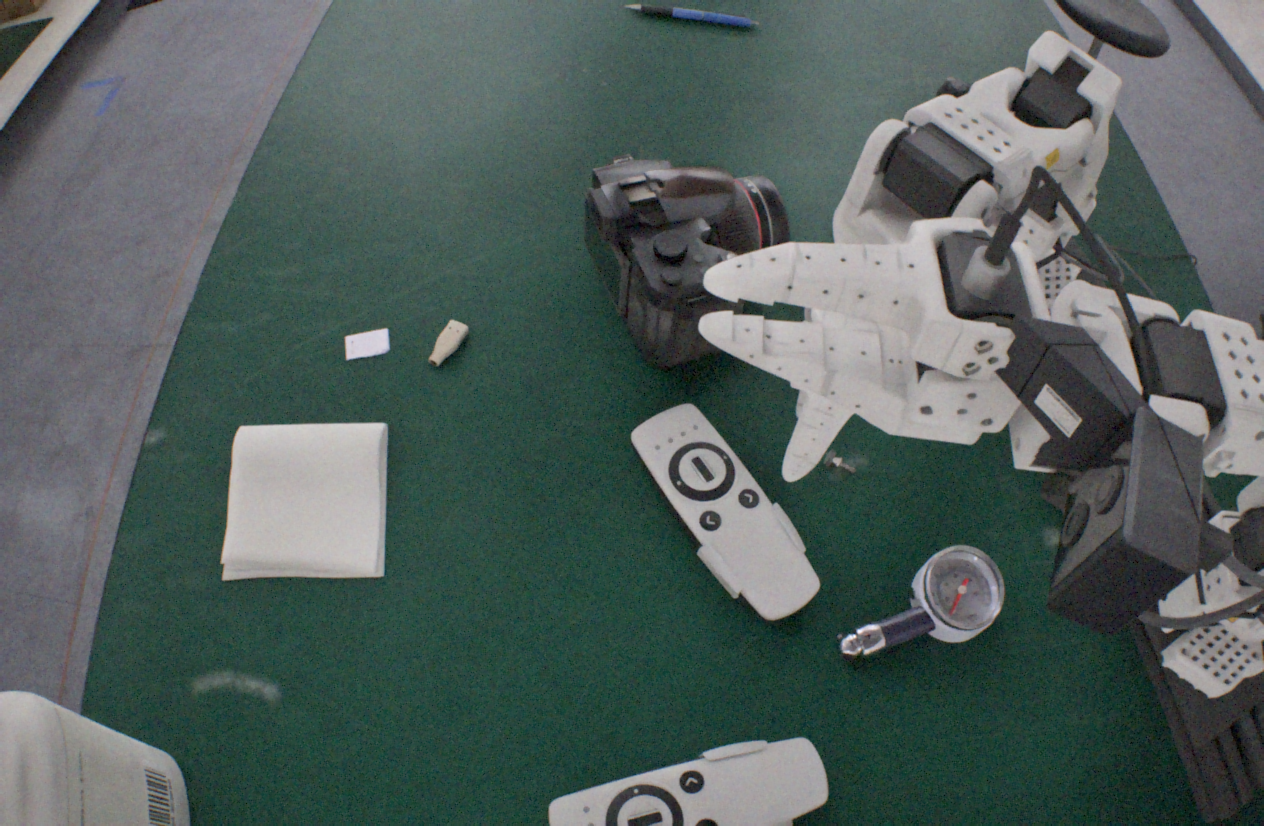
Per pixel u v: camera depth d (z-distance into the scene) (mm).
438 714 443
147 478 505
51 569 1261
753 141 695
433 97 711
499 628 471
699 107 716
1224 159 2106
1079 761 435
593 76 734
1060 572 191
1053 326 204
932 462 540
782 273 226
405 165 662
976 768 435
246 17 2162
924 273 222
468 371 559
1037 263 504
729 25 795
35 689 1144
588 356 570
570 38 767
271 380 549
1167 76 2333
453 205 639
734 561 478
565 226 631
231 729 427
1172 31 2558
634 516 511
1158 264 661
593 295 597
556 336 577
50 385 1461
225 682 441
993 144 295
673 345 547
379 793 417
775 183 668
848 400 263
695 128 700
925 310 217
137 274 1617
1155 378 237
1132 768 431
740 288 233
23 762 256
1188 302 640
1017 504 526
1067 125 349
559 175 660
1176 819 410
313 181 651
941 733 447
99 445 1398
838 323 335
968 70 791
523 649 466
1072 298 240
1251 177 2080
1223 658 414
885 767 436
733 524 489
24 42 1812
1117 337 233
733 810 404
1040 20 882
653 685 459
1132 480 168
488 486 517
